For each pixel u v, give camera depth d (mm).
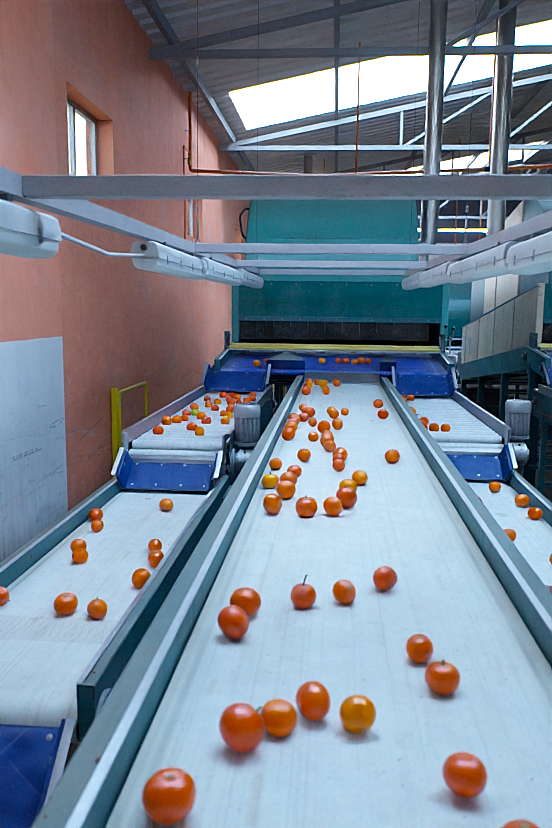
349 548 1705
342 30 8126
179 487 3285
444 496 2196
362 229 6290
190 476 3330
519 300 7670
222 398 5254
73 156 5776
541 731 971
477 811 814
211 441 3537
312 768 886
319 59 8917
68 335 5347
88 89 5644
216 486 3204
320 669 1130
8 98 4290
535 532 2789
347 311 6221
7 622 1936
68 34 5205
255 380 5554
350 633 1257
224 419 4062
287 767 887
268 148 11590
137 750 921
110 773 808
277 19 7215
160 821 774
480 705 1033
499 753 921
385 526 1883
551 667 1155
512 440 3827
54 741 1507
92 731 870
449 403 5135
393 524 1901
